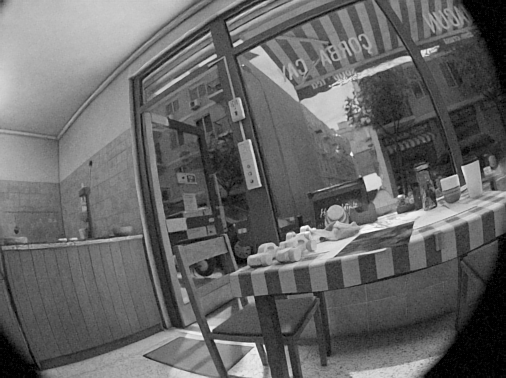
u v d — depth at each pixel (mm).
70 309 1341
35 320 1067
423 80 1116
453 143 995
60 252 1459
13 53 1640
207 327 956
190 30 2071
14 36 1455
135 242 2066
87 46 2084
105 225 2601
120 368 1187
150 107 2395
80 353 1240
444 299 897
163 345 1605
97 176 2751
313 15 1506
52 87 2468
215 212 2948
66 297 1357
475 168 564
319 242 923
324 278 588
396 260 491
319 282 593
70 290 1409
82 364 1156
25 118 2814
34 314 1083
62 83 2483
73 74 2415
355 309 1214
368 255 535
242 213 6545
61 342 1147
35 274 1224
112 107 2667
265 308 720
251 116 1760
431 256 436
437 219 549
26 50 1711
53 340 1103
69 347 1177
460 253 387
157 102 2337
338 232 874
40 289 1210
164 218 2255
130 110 2470
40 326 1076
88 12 1667
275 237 1579
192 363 1283
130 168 2356
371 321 1142
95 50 2189
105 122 2731
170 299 2068
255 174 1650
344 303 1259
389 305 1100
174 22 2113
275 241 1577
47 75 2226
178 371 1184
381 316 1113
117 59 2460
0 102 2204
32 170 3197
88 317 1431
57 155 3680
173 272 2127
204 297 2336
